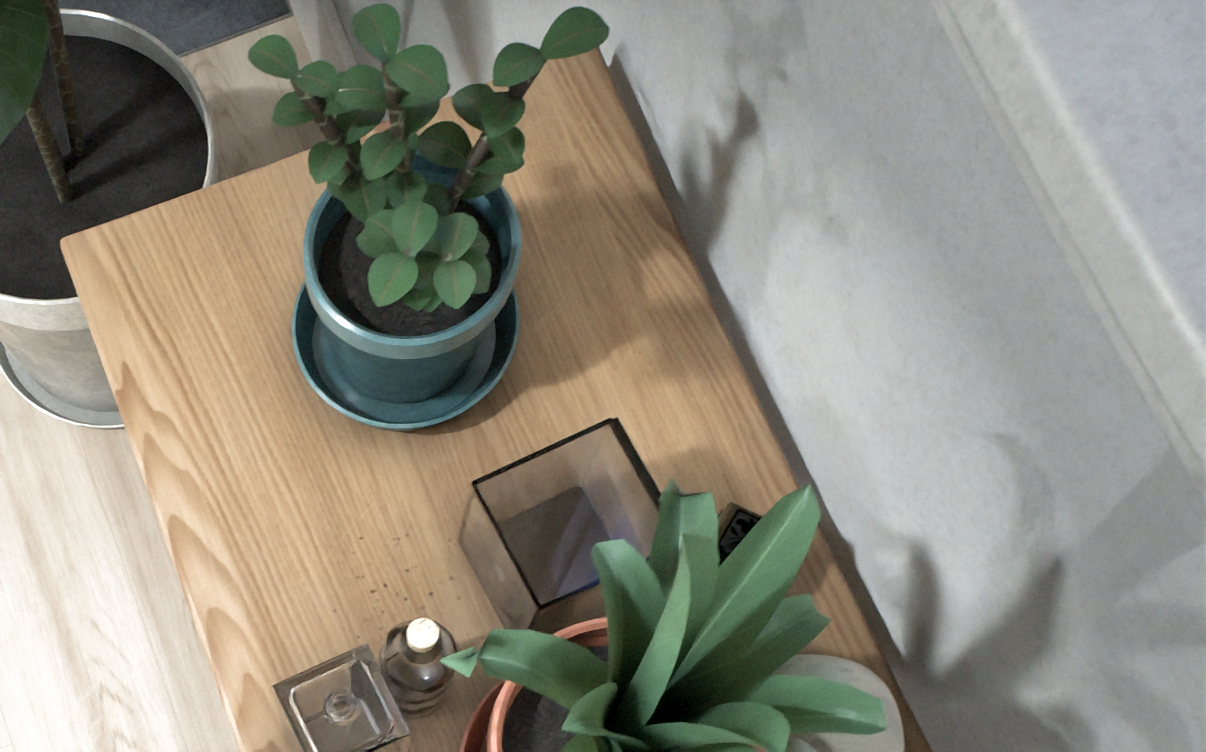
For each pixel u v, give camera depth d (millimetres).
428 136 591
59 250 1157
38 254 1158
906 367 585
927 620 637
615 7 746
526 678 468
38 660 1342
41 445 1396
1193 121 381
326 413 706
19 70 840
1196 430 376
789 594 664
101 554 1363
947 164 520
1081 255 395
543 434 694
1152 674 506
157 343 723
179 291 729
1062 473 514
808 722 442
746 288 699
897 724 567
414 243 533
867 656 654
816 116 592
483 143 578
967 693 627
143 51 1193
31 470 1391
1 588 1363
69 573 1361
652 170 723
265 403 710
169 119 1178
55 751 1319
